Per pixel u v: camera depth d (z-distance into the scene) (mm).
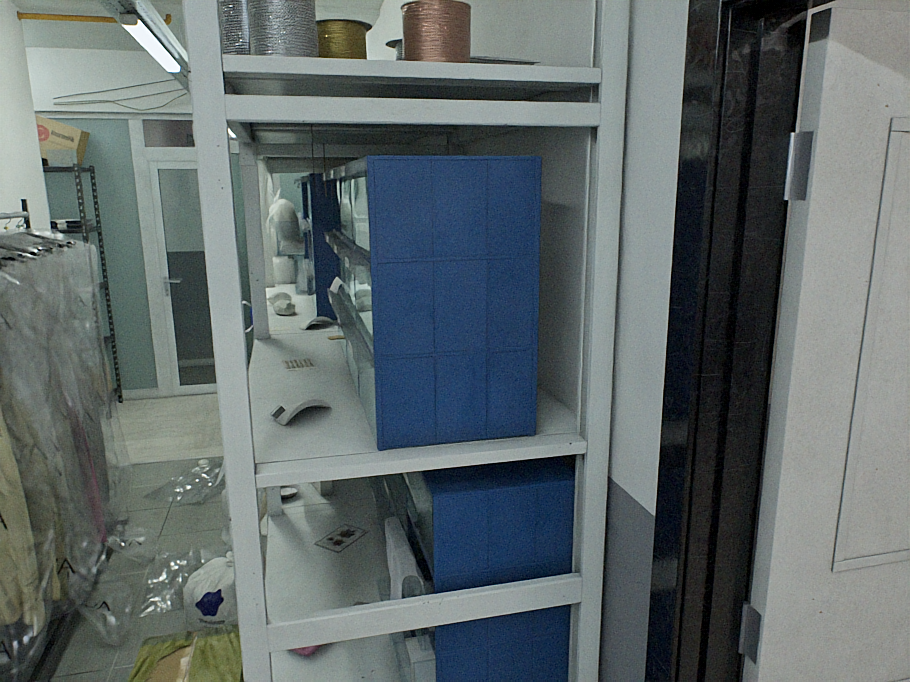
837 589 1190
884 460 1150
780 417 1095
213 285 1120
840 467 1130
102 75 5289
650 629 1265
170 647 2232
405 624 1349
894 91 998
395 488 2067
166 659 2191
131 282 5724
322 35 1488
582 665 1477
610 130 1226
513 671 1507
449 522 1387
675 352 1124
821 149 989
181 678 2105
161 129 6489
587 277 1336
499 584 1407
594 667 1486
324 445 1346
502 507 1409
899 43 982
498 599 1389
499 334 1323
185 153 5589
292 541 2288
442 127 2217
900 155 1024
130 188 5566
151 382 5941
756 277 1049
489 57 1534
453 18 1328
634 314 1282
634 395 1301
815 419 1096
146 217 5623
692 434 1106
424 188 1226
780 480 1106
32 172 3961
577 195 1499
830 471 1127
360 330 1508
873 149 1011
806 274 1031
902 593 1231
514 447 1329
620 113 1224
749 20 967
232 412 1173
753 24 969
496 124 1178
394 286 1252
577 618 1511
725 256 1041
